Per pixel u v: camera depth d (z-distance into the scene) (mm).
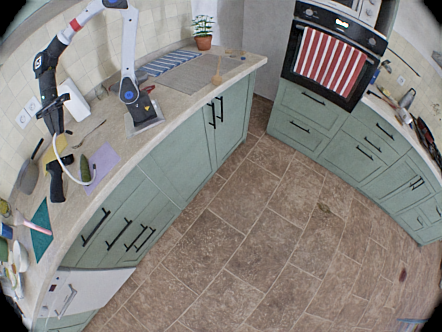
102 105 576
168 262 1002
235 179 1374
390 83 705
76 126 514
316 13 488
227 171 1416
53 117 218
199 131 782
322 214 1180
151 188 664
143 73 660
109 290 641
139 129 457
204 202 1266
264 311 793
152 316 737
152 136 453
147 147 449
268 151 1530
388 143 709
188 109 520
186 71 673
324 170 1411
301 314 738
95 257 477
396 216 932
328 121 1016
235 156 1500
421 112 548
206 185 1346
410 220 775
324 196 1267
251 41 1379
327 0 418
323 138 1149
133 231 685
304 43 652
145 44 691
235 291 895
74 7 188
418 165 538
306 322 686
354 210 1168
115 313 682
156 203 762
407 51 359
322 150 1241
